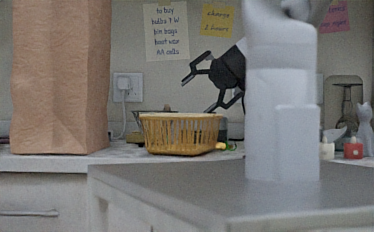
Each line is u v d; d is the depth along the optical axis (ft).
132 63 5.613
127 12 5.606
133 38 5.607
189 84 5.581
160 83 5.599
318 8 4.255
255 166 2.518
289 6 4.421
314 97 2.535
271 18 2.492
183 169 2.853
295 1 4.392
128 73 5.588
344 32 5.475
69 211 3.852
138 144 4.656
